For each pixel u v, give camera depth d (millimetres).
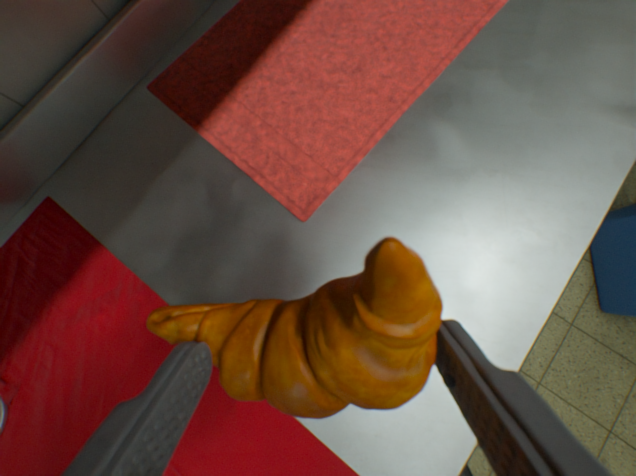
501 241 258
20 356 274
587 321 1025
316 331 83
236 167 303
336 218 278
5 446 255
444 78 305
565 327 1027
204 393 250
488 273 252
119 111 336
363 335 72
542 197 264
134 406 71
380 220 274
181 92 329
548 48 302
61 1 256
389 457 226
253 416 242
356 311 71
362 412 235
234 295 270
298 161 293
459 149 283
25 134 279
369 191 282
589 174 265
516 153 277
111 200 308
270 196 291
